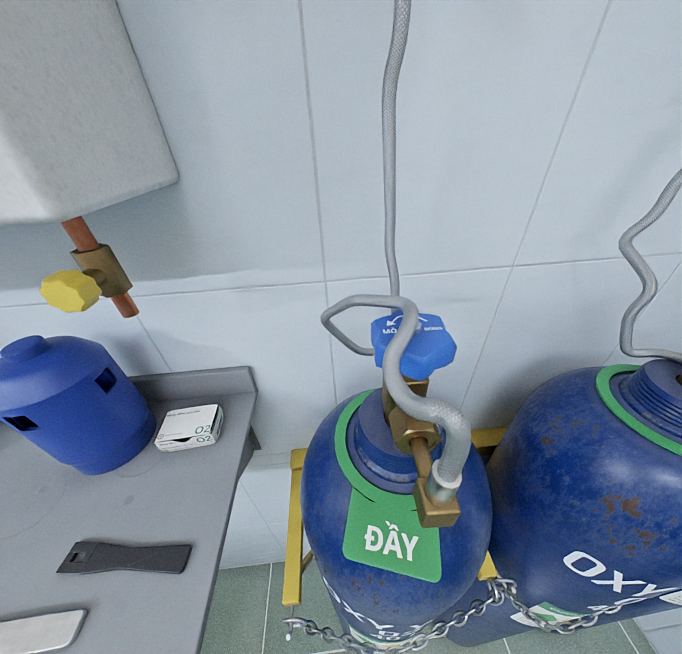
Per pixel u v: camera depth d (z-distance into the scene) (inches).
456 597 9.27
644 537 10.02
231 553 36.46
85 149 5.87
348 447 10.24
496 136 10.04
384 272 13.03
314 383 17.38
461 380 18.54
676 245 13.58
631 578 11.34
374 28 8.08
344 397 18.51
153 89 8.45
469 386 19.06
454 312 14.90
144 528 10.99
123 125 7.10
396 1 5.78
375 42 8.27
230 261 12.01
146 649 8.36
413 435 6.97
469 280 13.73
